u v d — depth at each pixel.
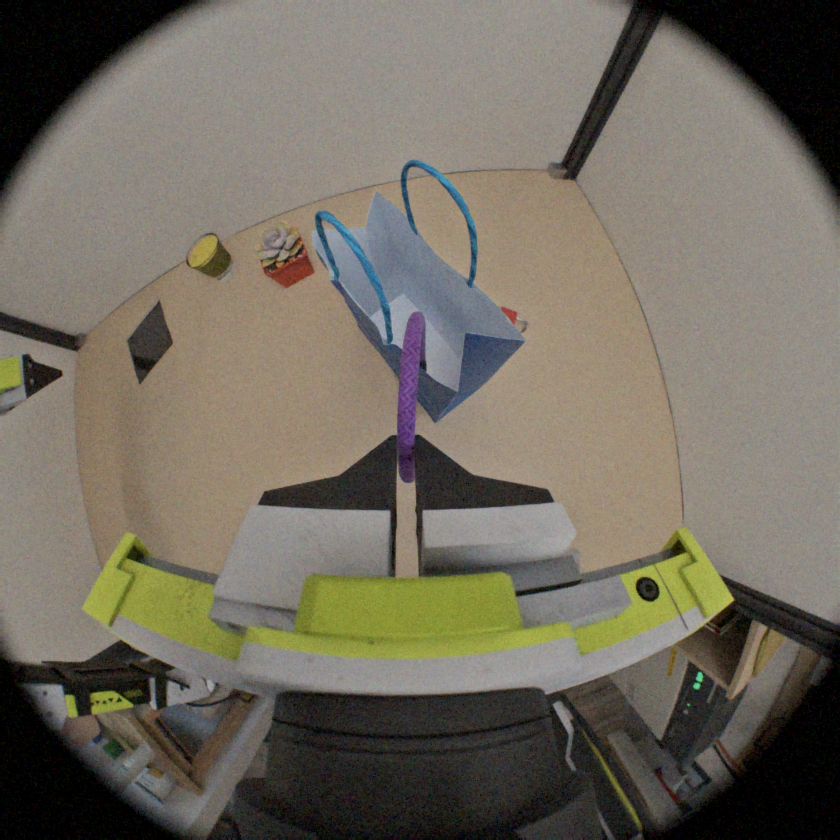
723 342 0.253
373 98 0.244
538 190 0.424
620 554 0.387
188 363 0.421
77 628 0.252
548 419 0.402
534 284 0.413
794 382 0.148
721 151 0.118
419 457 0.105
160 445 0.415
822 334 0.094
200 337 0.423
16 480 0.217
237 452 0.410
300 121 0.252
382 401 0.409
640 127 0.208
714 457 0.306
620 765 0.729
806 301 0.104
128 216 0.254
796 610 0.105
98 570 0.393
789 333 0.141
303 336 0.417
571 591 0.051
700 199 0.194
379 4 0.091
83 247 0.236
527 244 0.417
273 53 0.128
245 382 0.416
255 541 0.059
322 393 0.411
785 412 0.167
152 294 0.434
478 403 0.406
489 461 0.401
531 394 0.404
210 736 0.576
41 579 0.213
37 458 0.290
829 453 0.101
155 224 0.308
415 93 0.245
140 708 0.384
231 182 0.314
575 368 0.405
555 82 0.212
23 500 0.227
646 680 0.599
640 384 0.401
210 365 0.419
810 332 0.110
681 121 0.139
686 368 0.340
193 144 0.209
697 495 0.348
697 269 0.256
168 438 0.415
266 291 0.423
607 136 0.279
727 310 0.230
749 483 0.235
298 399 0.412
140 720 0.332
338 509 0.073
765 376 0.193
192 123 0.176
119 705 0.105
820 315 0.090
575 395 0.403
